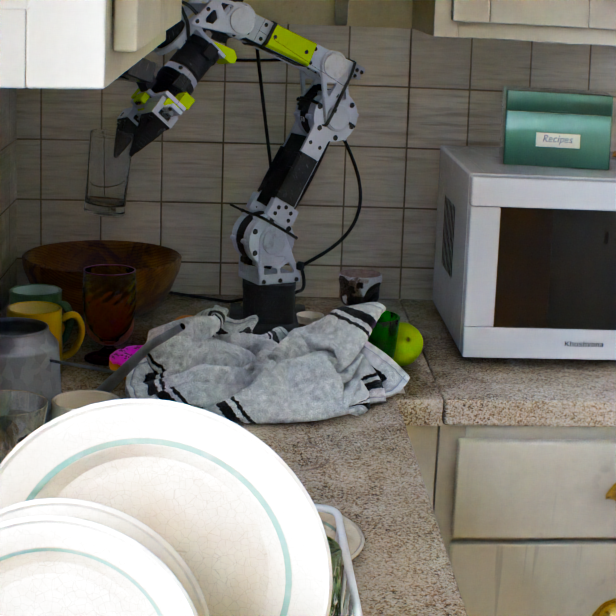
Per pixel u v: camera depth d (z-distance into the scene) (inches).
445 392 79.70
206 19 87.73
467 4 84.79
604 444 79.61
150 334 79.76
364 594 53.35
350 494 63.72
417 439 80.11
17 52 41.23
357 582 54.41
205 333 81.68
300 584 39.29
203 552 39.89
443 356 87.18
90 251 98.72
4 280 95.63
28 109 98.25
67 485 39.58
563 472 79.92
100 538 35.82
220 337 82.33
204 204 100.17
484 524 80.54
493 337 84.69
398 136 99.36
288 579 39.36
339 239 93.45
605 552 81.19
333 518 58.65
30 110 98.27
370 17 97.65
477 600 81.68
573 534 80.85
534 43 98.01
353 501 62.88
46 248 96.69
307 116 90.76
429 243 101.22
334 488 64.41
